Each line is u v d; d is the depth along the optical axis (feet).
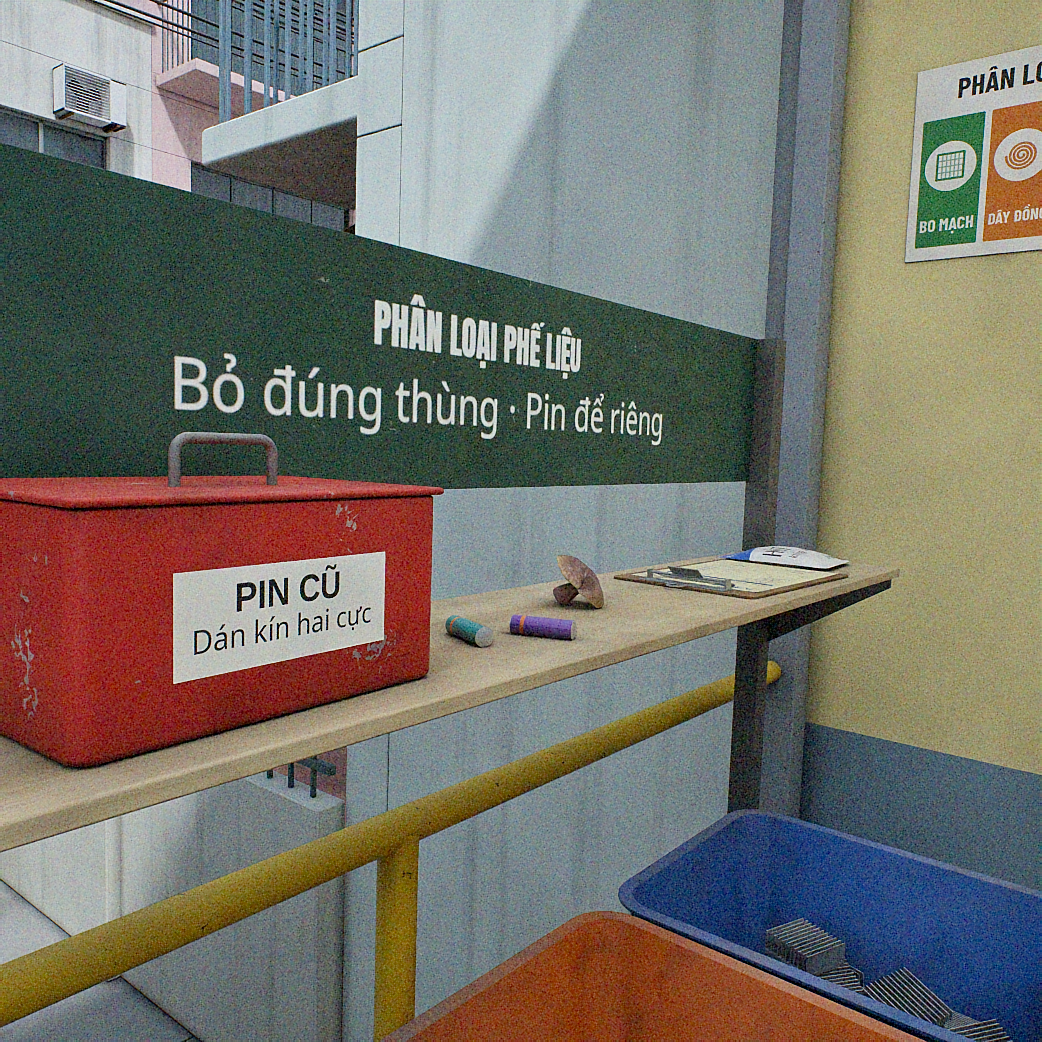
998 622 4.631
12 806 1.108
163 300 1.898
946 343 4.723
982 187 4.571
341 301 2.262
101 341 1.804
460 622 2.122
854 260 5.002
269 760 1.353
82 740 1.222
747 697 4.244
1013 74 4.459
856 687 5.110
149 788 1.205
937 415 4.768
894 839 5.017
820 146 4.830
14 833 1.074
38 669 1.256
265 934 10.055
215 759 1.290
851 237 5.006
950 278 4.695
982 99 4.551
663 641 2.258
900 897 3.788
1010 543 4.578
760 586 3.045
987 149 4.548
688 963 3.027
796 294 4.953
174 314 1.920
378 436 2.395
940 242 4.708
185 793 1.248
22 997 1.961
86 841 12.331
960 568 4.733
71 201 1.737
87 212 1.762
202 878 10.842
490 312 2.699
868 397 4.990
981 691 4.697
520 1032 2.890
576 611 2.536
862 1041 2.653
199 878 10.886
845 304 5.045
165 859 11.381
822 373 4.999
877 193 4.906
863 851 3.895
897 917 3.790
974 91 4.573
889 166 4.860
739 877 4.120
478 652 2.002
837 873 3.957
